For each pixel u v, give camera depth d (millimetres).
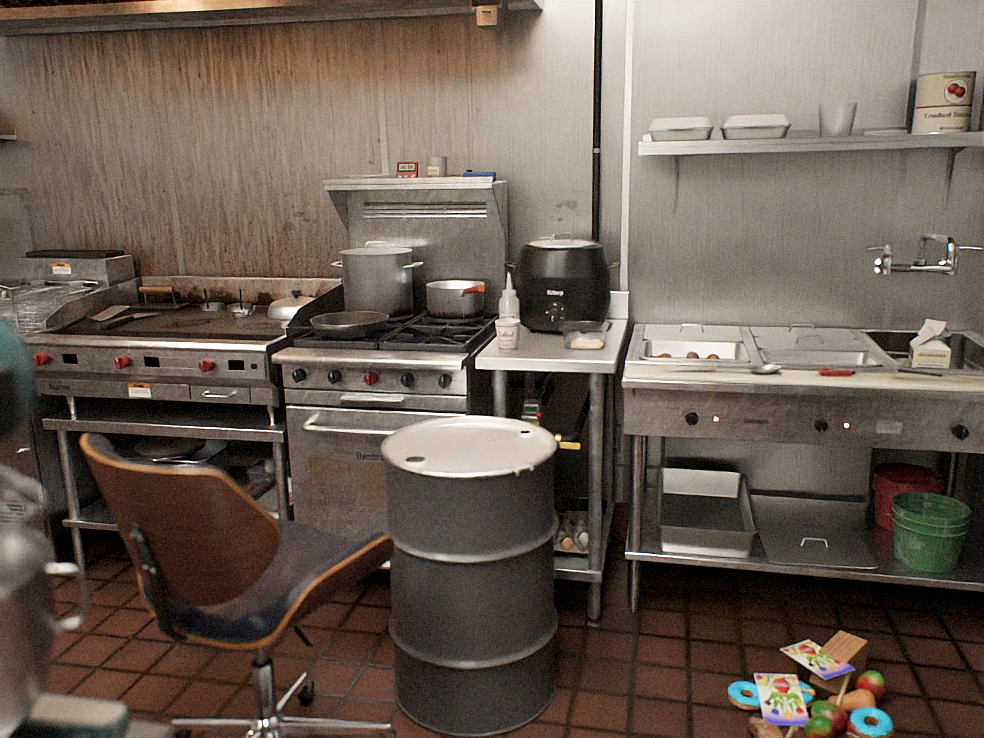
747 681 2374
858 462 3030
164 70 3246
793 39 2747
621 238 3018
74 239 3513
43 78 3365
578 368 2403
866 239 2844
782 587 2883
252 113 3210
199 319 3040
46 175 3468
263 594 1767
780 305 2956
